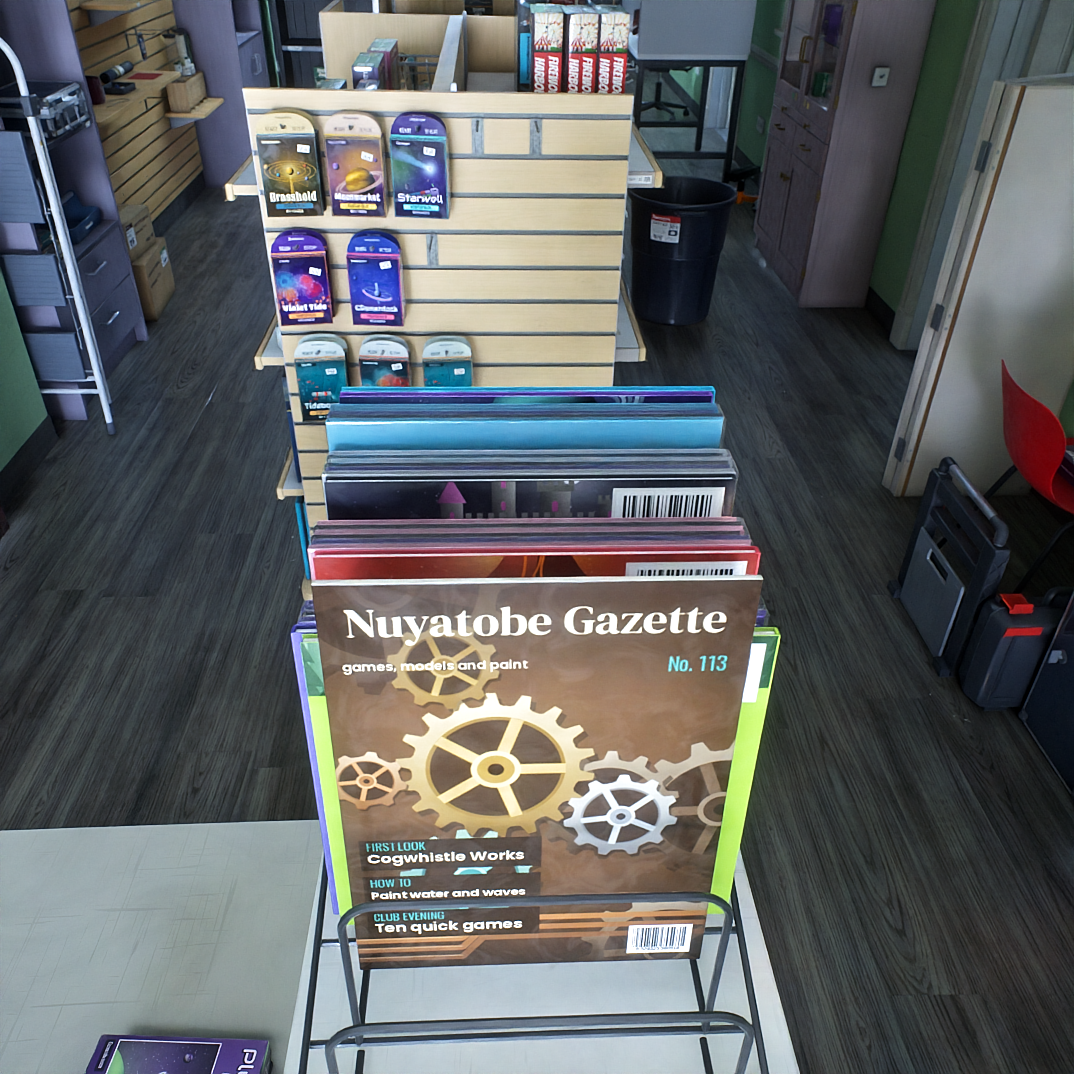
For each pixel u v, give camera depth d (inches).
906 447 121.87
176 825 37.30
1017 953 72.05
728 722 19.05
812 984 69.54
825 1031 66.77
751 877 76.80
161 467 128.13
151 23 205.04
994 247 106.84
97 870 35.61
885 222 173.91
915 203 161.82
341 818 19.97
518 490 21.35
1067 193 103.83
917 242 158.70
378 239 75.86
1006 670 89.57
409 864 20.81
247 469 128.17
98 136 144.46
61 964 32.59
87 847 36.43
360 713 18.47
